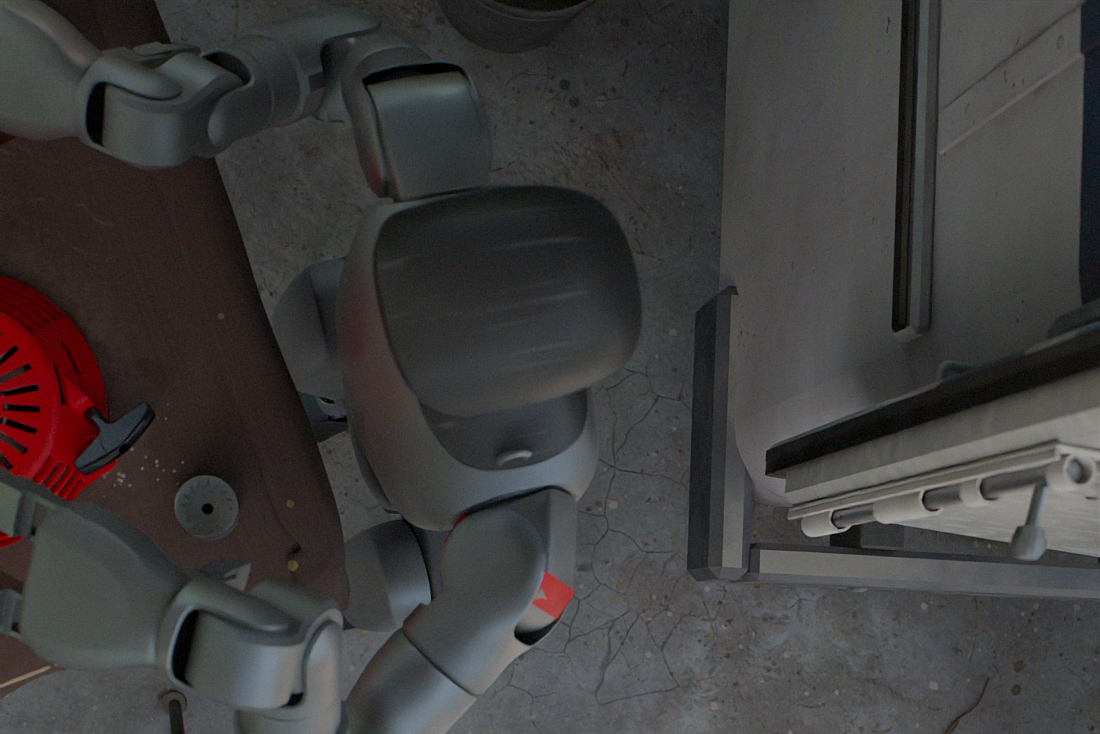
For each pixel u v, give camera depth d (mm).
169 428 1163
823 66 1414
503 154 2068
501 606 981
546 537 991
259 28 1059
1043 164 999
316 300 1343
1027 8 1021
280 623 846
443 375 800
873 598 2264
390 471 1022
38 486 854
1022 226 1027
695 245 2155
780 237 1528
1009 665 2336
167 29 1928
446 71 1018
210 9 1942
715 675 2198
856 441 1050
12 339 1081
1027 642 2343
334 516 1204
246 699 840
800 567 1701
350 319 1004
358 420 1040
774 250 1545
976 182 1096
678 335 2155
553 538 994
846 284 1347
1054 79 984
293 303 1383
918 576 1744
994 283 1067
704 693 2194
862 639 2262
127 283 1148
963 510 1105
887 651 2275
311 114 1096
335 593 1214
